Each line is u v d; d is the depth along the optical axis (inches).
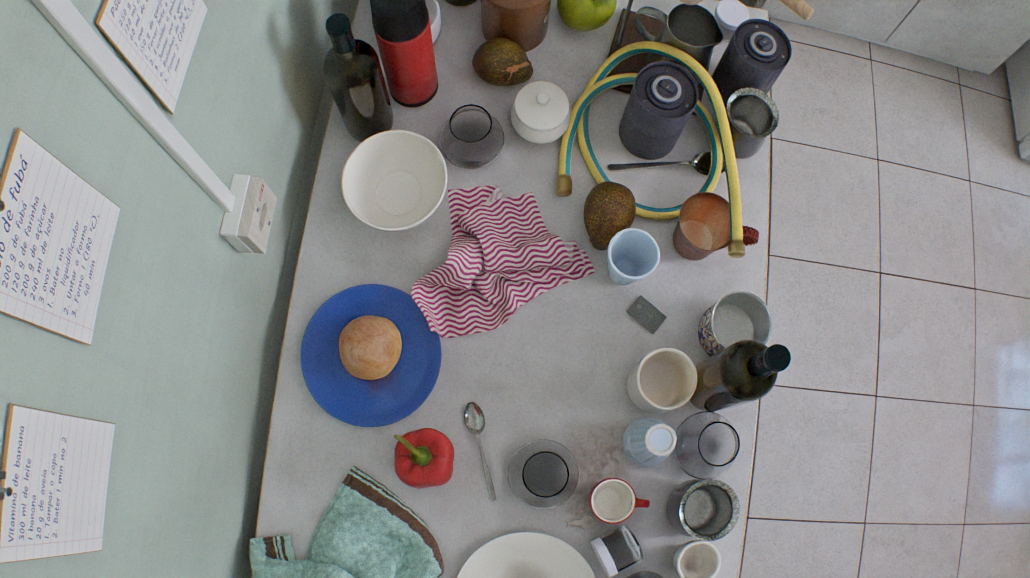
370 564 39.16
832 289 76.11
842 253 77.01
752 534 70.53
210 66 29.78
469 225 43.69
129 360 26.22
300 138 44.57
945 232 78.08
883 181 79.05
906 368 74.55
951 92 82.20
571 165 46.03
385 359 41.19
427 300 43.65
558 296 44.28
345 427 42.26
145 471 28.16
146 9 22.78
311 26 42.60
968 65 78.45
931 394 74.01
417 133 46.17
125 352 25.84
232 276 36.55
